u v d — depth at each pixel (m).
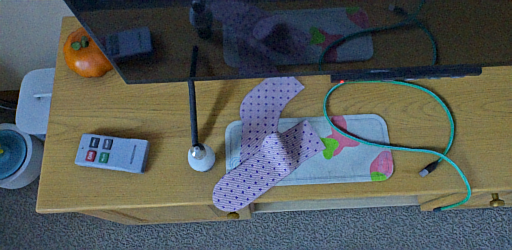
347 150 0.746
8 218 1.271
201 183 0.733
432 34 0.611
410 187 0.723
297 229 1.243
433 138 0.754
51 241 1.244
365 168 0.733
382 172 0.730
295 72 0.715
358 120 0.765
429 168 0.721
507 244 1.216
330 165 0.737
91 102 0.792
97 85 0.804
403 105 0.777
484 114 0.768
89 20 0.535
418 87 0.784
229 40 0.600
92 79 0.809
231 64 0.674
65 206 0.723
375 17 0.560
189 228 1.250
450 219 1.244
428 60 0.694
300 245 1.226
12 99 1.378
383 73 0.734
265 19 0.552
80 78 0.810
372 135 0.755
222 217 1.125
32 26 0.989
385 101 0.781
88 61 0.747
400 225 1.241
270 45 0.620
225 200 0.718
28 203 1.286
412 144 0.750
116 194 0.729
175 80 0.724
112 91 0.799
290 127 0.763
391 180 0.728
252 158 0.736
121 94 0.797
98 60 0.754
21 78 1.254
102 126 0.774
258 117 0.768
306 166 0.737
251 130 0.759
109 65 0.773
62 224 1.261
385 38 0.616
